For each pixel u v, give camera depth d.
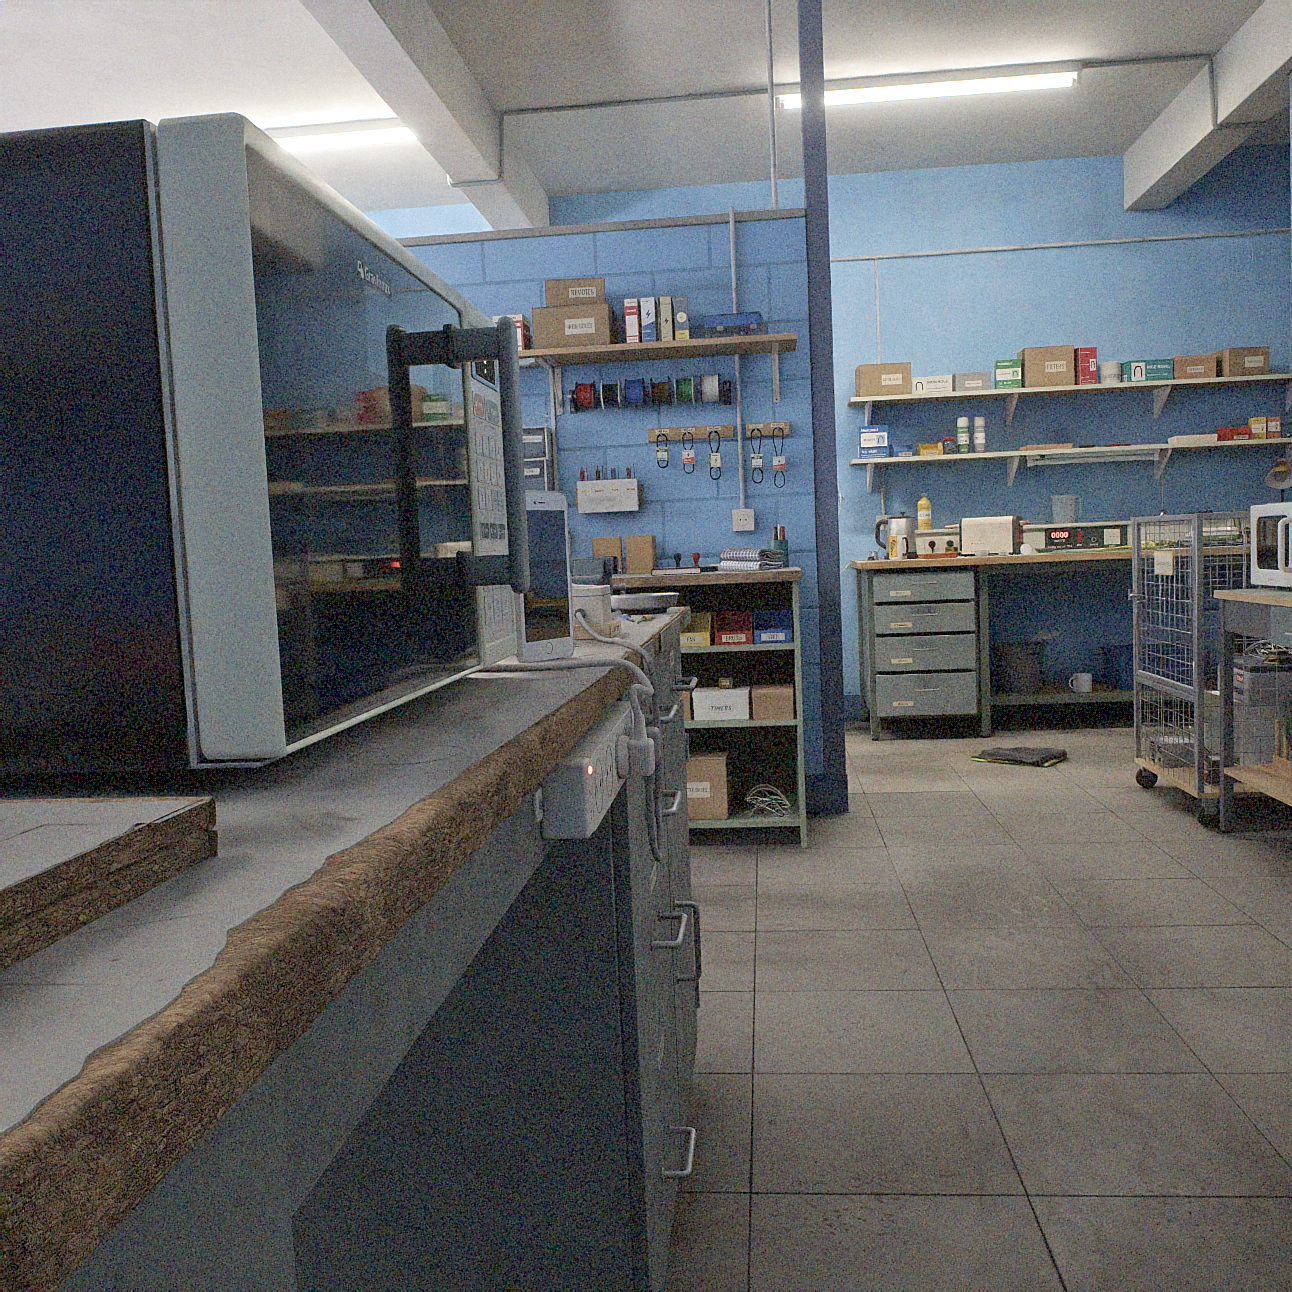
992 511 6.156
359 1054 0.464
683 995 1.817
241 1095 0.292
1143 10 4.281
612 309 3.971
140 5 3.905
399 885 0.414
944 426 6.143
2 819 0.393
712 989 2.574
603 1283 1.249
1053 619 6.173
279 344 0.541
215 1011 0.276
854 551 6.248
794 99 5.019
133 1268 0.265
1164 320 5.984
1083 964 2.619
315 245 0.590
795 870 3.487
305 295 0.636
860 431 6.001
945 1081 2.086
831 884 3.325
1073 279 6.013
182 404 0.516
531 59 4.492
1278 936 2.735
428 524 0.821
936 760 5.101
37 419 0.523
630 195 6.204
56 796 0.543
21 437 0.524
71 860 0.335
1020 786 4.498
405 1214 1.265
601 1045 1.225
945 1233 1.628
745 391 4.096
